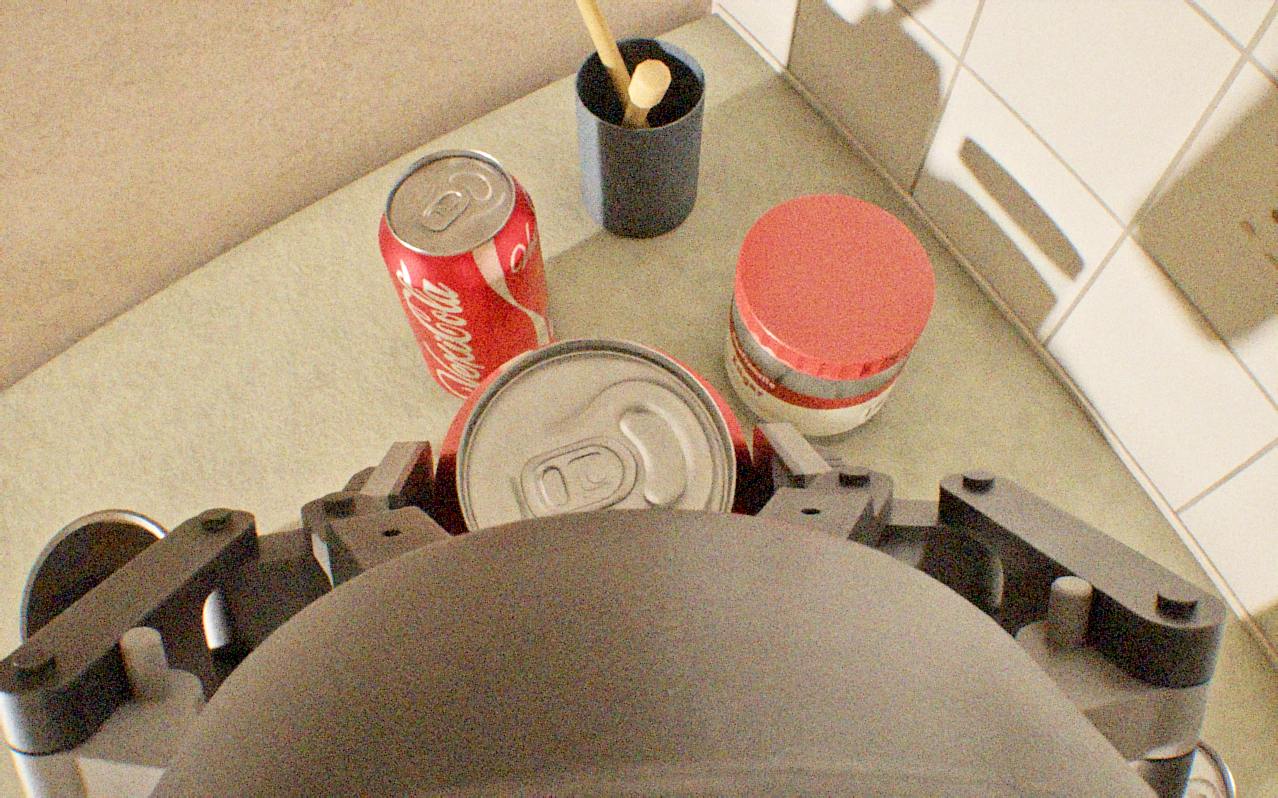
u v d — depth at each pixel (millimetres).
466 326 371
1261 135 275
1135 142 332
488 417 173
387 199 345
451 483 173
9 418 437
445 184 352
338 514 135
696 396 178
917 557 139
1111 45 316
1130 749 92
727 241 483
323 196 519
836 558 54
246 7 385
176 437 434
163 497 421
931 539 138
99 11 336
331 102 466
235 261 477
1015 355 459
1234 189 299
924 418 444
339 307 465
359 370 450
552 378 176
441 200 349
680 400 176
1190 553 416
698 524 55
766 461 175
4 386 465
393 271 350
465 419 178
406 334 459
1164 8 284
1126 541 419
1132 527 422
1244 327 327
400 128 513
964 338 463
